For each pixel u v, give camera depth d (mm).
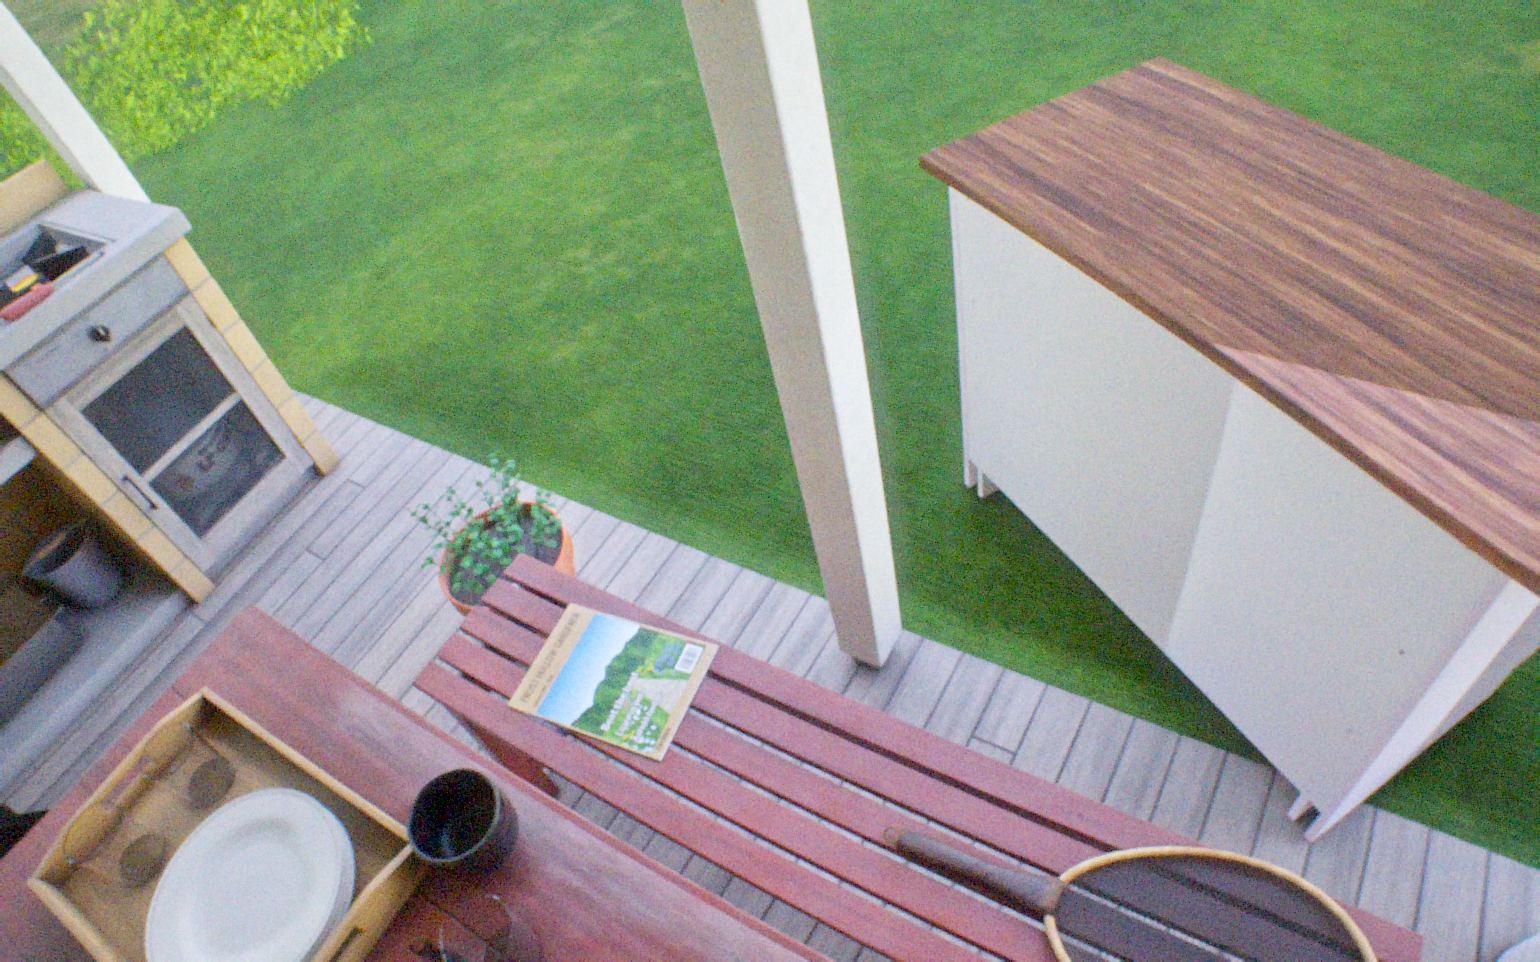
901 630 1880
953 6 4121
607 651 1502
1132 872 1114
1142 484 1497
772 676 1417
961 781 1247
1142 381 1364
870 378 2490
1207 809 1565
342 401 2919
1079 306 1421
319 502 2602
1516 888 1366
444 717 2024
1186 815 1567
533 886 961
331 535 2497
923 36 3937
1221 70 3299
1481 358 1044
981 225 1566
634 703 1427
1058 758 1692
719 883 1663
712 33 942
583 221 3364
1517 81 2904
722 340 2722
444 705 1510
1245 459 1225
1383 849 1448
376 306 3275
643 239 3191
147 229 2002
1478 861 1402
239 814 1023
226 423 2359
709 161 3486
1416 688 1098
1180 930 1062
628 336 2827
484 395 2777
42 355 1895
